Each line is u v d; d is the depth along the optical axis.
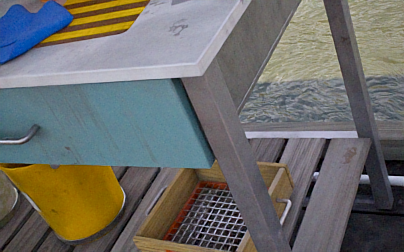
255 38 1.010
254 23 1.008
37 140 0.991
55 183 1.384
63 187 1.397
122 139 0.899
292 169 1.470
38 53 0.925
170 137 0.852
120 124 0.877
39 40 0.948
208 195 1.474
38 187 1.387
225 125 0.810
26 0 1.164
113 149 0.925
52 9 1.027
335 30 1.315
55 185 1.387
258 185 0.896
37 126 0.959
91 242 1.512
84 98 0.870
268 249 0.961
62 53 0.893
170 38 0.806
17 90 0.920
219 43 0.776
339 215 1.301
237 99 0.949
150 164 0.913
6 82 0.904
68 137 0.951
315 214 1.327
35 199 1.424
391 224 1.579
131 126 0.870
